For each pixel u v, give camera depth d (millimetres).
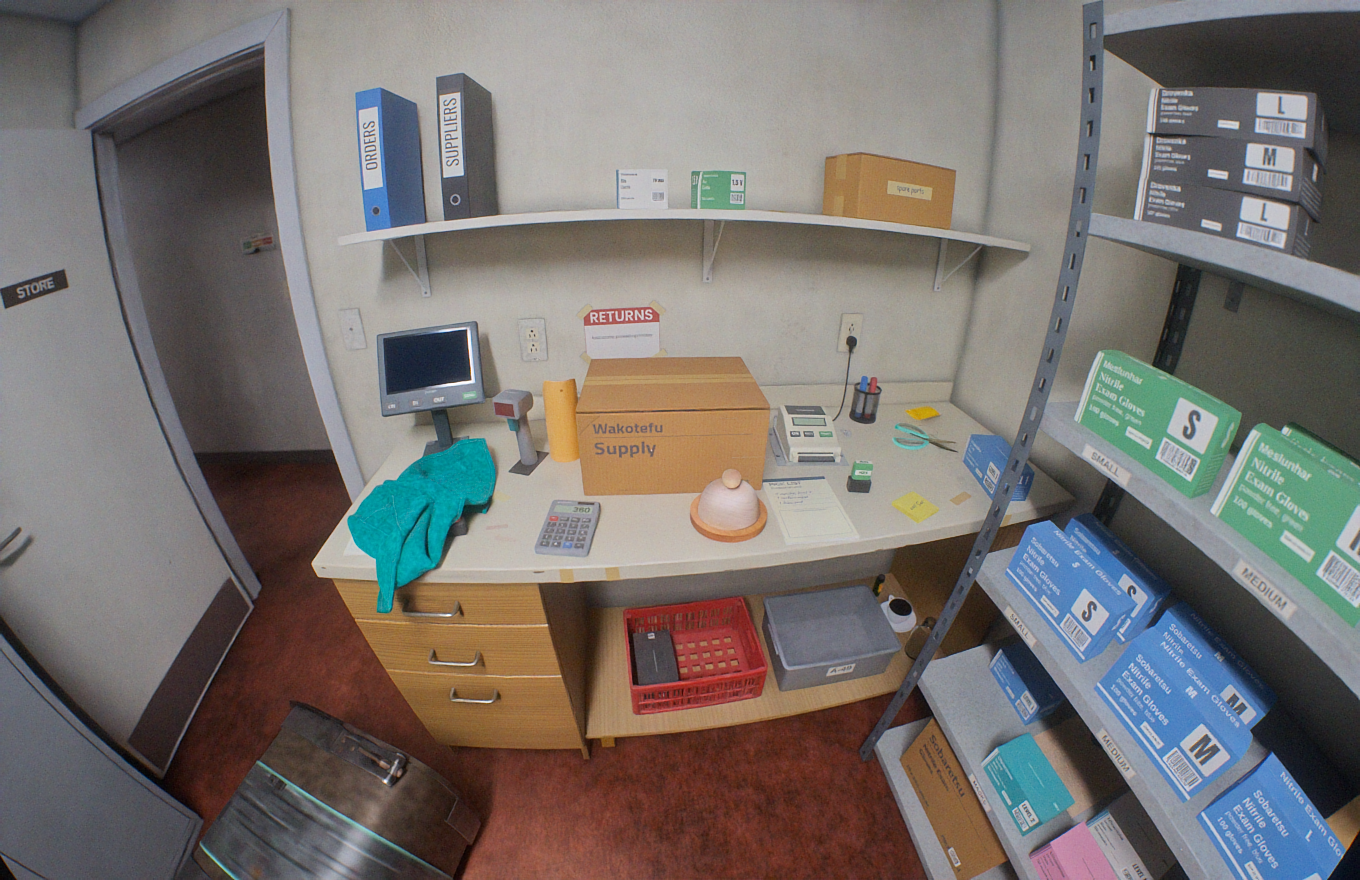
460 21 807
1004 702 809
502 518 870
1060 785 545
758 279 1181
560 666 925
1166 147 352
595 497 944
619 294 1159
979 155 1071
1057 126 814
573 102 938
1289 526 234
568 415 1020
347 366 1138
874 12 882
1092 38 372
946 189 917
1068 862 411
